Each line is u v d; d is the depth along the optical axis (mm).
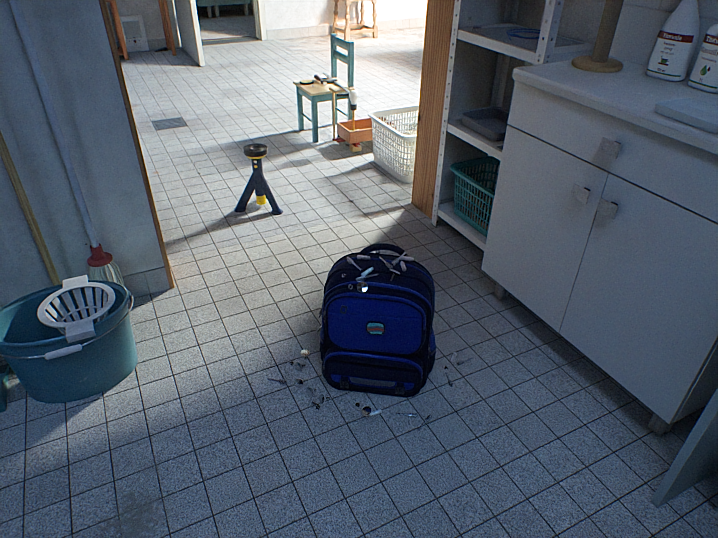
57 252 1763
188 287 2037
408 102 4000
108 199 1748
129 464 1391
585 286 1509
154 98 4016
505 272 1825
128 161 1714
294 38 5889
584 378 1665
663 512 1297
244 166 2986
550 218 1566
